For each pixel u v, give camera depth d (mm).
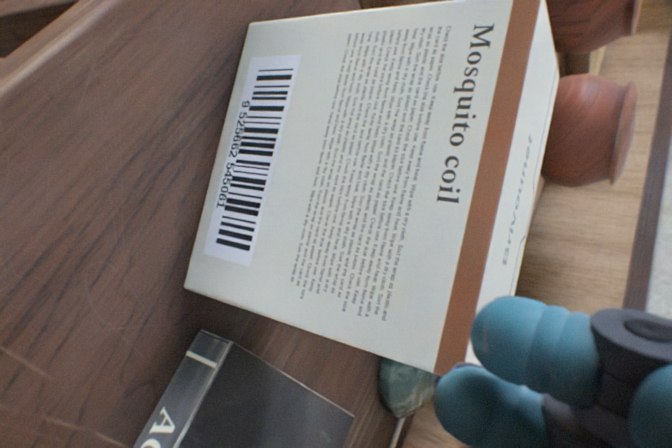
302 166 183
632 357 56
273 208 188
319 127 182
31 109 144
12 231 145
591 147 470
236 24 208
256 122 200
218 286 196
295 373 298
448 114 155
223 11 201
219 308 230
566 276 569
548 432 71
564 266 578
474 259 143
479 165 147
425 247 152
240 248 193
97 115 162
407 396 418
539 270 587
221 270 197
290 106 192
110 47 162
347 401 369
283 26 202
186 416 196
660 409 52
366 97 173
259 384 231
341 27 185
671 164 621
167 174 191
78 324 169
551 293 562
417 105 162
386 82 170
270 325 267
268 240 186
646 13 836
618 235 579
